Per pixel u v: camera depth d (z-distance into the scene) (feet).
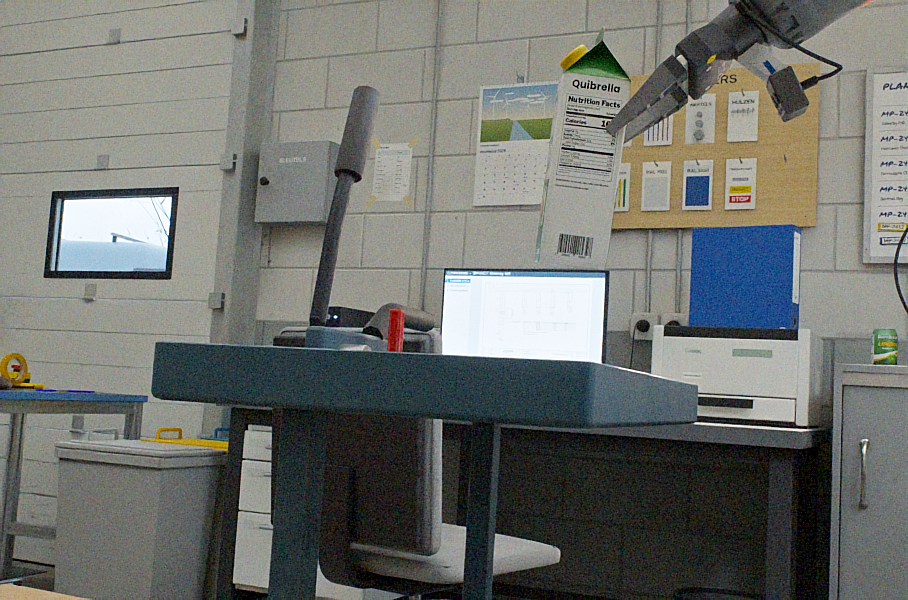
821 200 10.087
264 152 12.565
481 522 3.493
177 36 13.460
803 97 3.191
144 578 9.317
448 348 10.773
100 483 9.609
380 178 12.160
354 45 12.527
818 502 9.781
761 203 10.204
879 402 7.855
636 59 11.031
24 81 14.501
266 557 9.387
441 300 11.654
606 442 8.267
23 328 13.972
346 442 6.670
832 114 10.137
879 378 7.853
